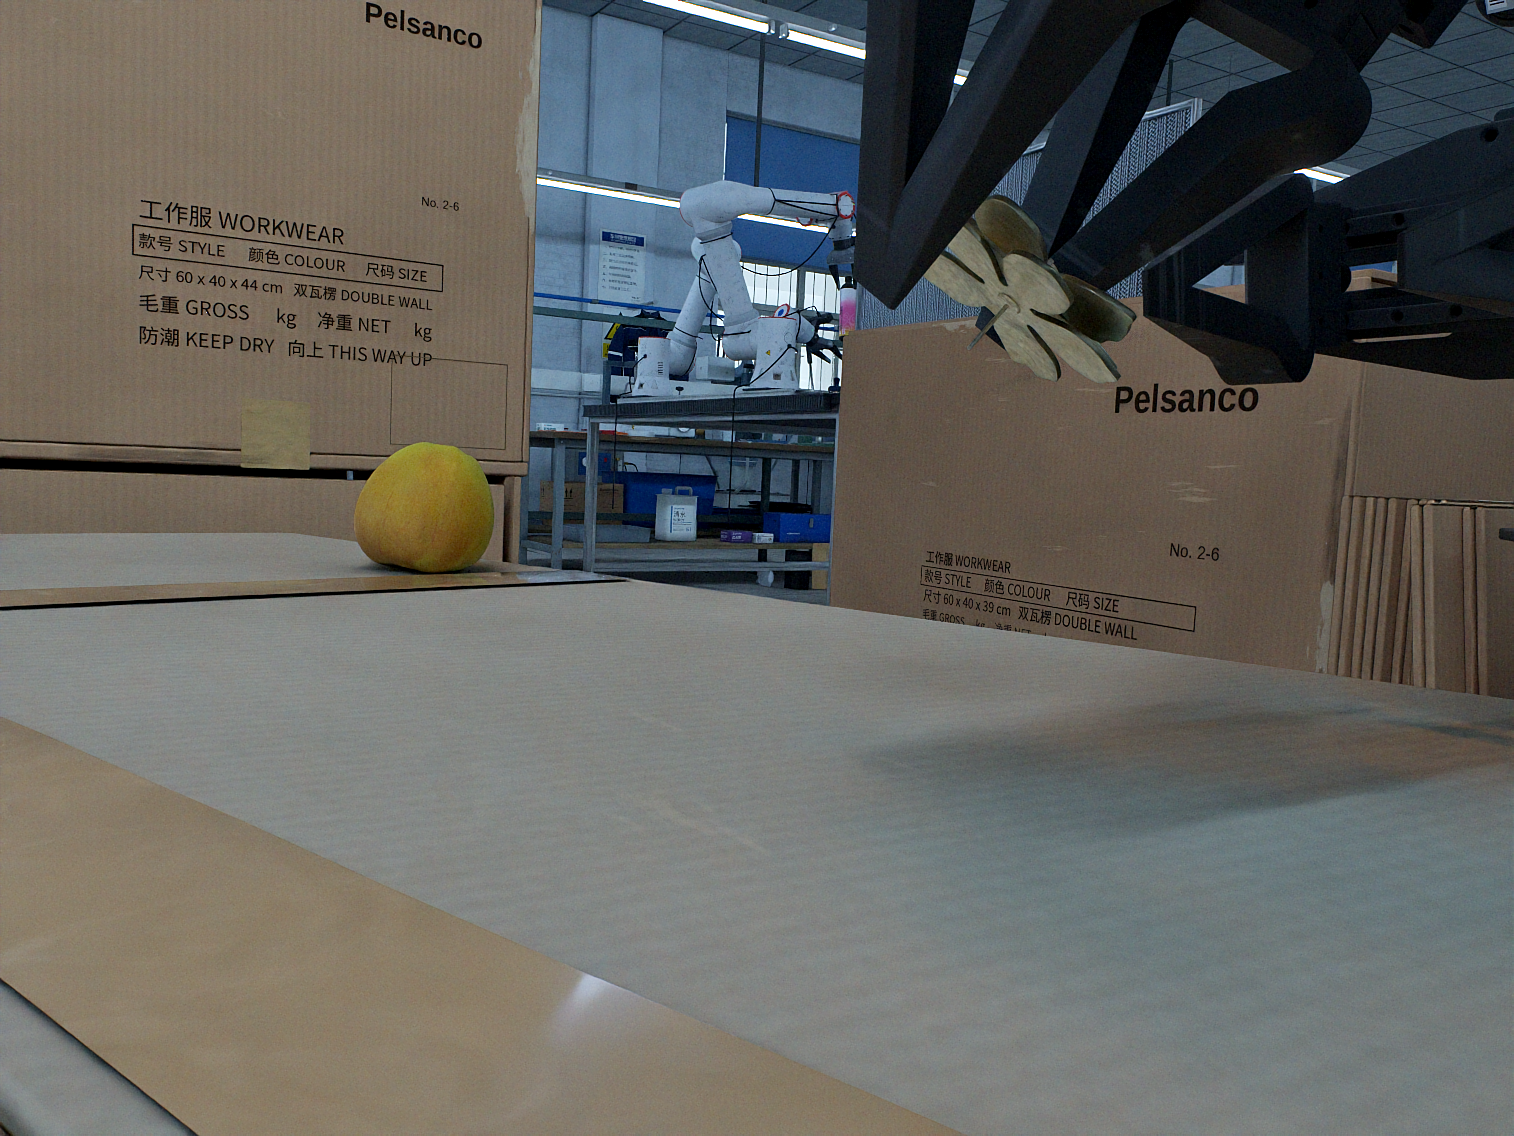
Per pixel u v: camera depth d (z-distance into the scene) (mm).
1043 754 274
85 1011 129
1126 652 444
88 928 152
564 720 287
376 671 338
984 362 1108
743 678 354
